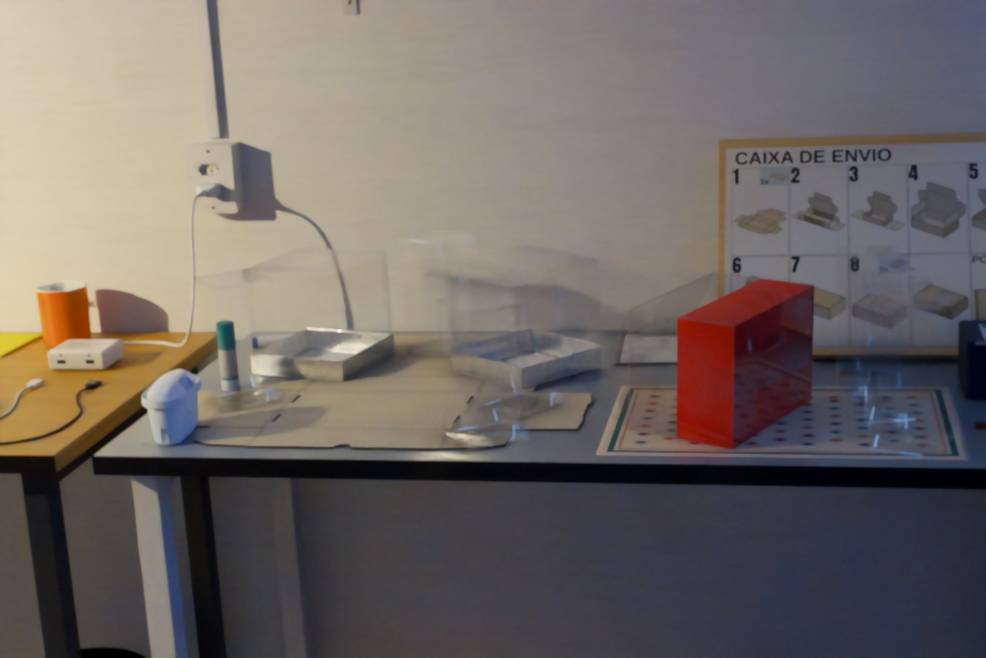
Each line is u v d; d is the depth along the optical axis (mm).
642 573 2500
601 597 2524
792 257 2216
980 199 2185
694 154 2319
